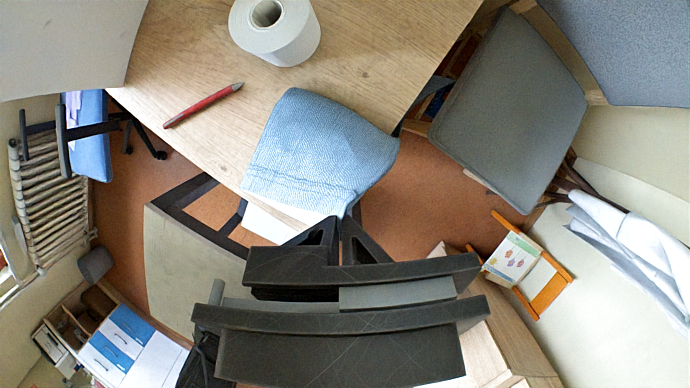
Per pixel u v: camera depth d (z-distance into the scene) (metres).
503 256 0.883
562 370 0.497
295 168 0.190
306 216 0.159
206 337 0.305
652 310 0.284
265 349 0.059
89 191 1.047
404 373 0.053
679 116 0.198
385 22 0.222
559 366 0.521
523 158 0.540
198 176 0.472
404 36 0.227
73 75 0.132
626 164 0.583
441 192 1.086
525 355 0.531
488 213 1.125
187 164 1.035
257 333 0.063
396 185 1.074
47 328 0.522
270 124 0.214
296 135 0.205
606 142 0.637
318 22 0.216
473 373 0.508
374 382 0.052
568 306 0.658
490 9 0.609
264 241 1.167
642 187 0.518
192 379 0.207
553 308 0.723
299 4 0.153
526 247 0.874
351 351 0.059
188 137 0.259
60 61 0.103
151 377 1.021
